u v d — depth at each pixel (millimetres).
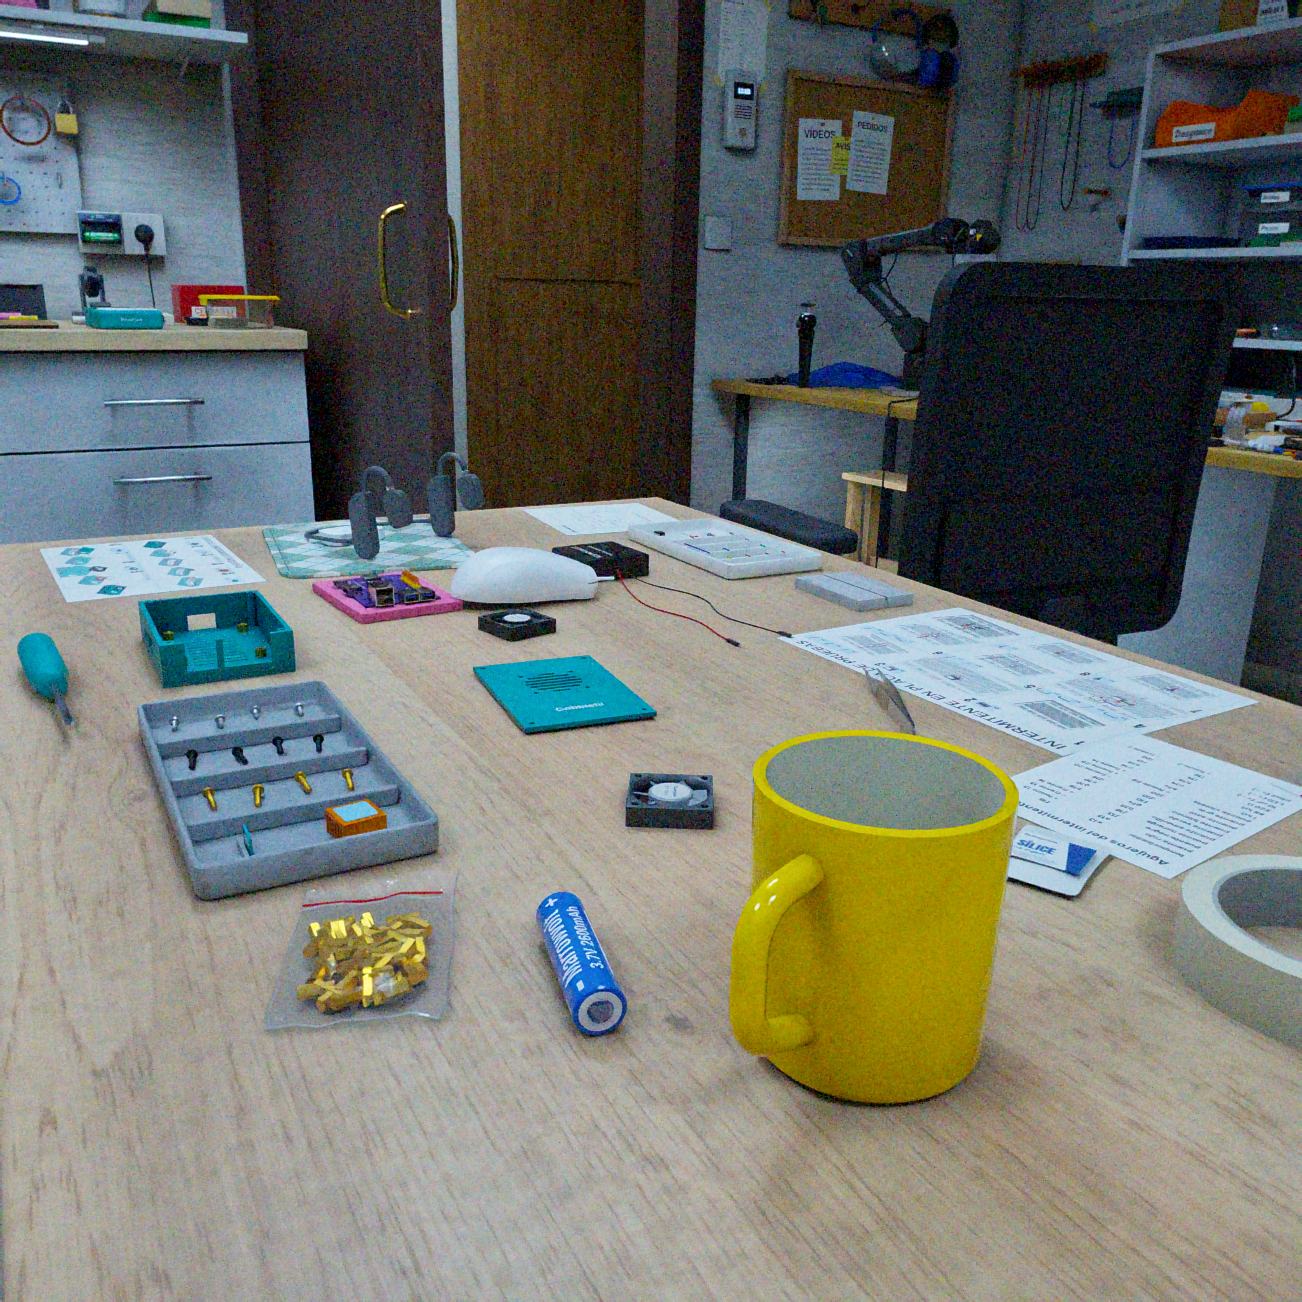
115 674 720
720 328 3291
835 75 3224
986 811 367
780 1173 322
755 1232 302
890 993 334
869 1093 345
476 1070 362
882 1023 337
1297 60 2758
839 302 3460
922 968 332
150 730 589
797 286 3375
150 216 2502
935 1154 331
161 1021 383
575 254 4382
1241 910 451
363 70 1882
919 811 391
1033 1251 298
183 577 957
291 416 2248
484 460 4437
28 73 2348
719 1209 309
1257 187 2704
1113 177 3292
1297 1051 380
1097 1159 330
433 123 1688
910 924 326
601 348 4537
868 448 3661
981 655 792
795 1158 328
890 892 323
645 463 3442
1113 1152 333
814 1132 339
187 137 2532
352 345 2147
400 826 489
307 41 2154
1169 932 450
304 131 2255
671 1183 318
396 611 849
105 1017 385
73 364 2047
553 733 639
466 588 871
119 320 2061
